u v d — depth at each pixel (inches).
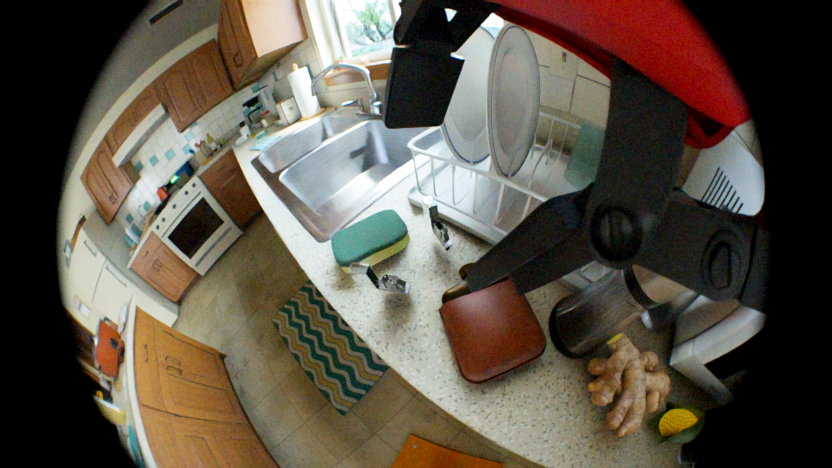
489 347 6.97
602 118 12.10
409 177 16.38
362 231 11.65
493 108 7.96
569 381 6.24
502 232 10.55
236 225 67.59
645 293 3.16
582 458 3.47
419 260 11.47
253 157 29.92
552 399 5.97
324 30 25.82
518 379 6.96
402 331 9.16
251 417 29.35
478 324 7.60
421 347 8.59
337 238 11.60
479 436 26.94
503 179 8.34
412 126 3.67
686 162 6.56
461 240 11.90
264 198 18.75
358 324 9.60
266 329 45.90
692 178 5.52
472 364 6.85
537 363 7.19
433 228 10.85
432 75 2.76
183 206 44.09
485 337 7.21
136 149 22.34
